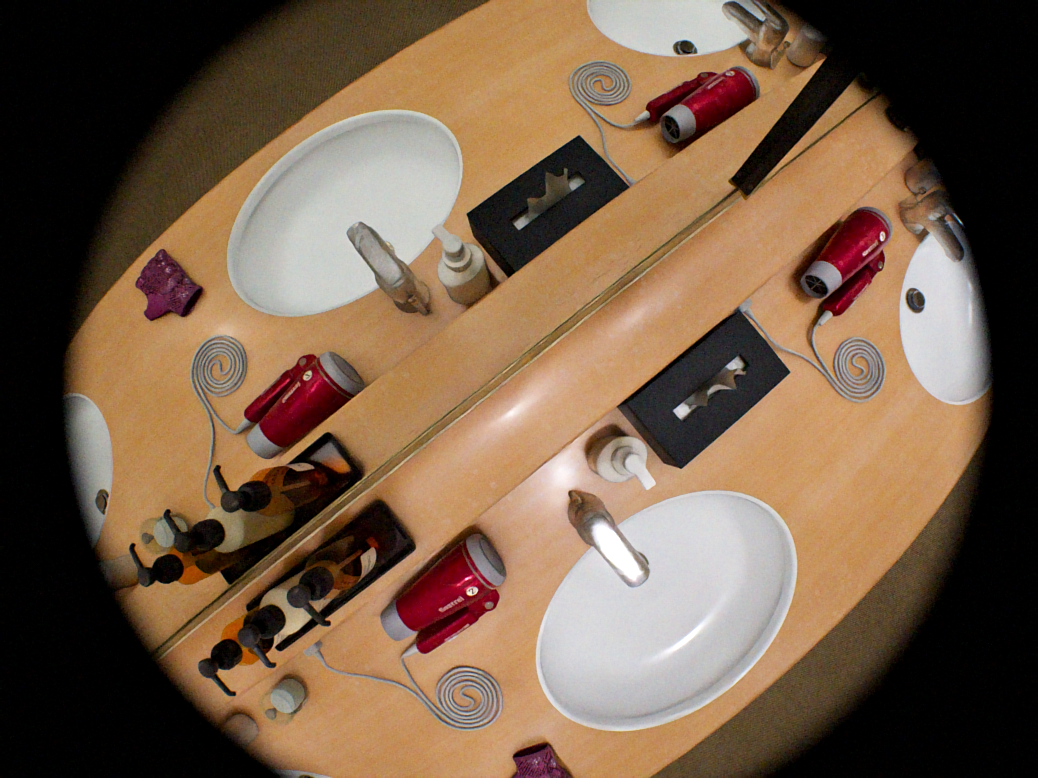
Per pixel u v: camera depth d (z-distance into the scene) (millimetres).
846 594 637
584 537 550
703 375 601
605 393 569
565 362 573
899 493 653
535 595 643
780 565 682
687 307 580
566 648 738
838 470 659
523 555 649
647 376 571
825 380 674
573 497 590
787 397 672
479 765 613
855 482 656
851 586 638
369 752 615
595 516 549
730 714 619
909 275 819
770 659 628
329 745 616
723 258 587
